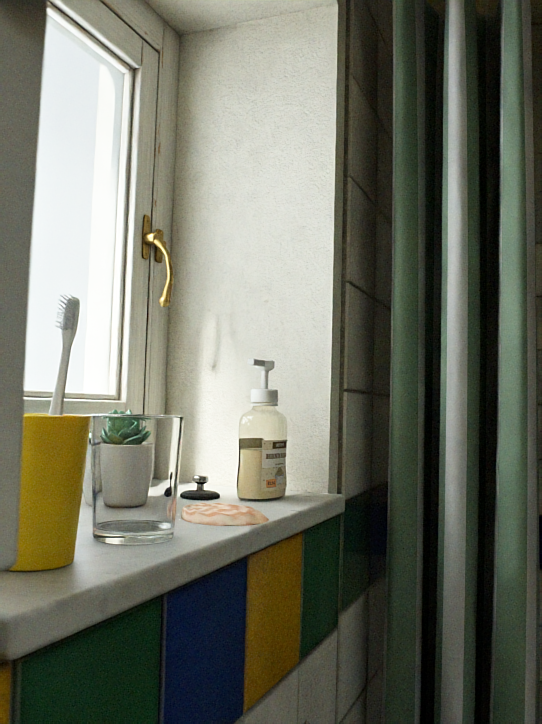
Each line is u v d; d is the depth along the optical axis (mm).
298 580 767
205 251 1001
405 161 979
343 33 975
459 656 902
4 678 354
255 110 987
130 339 921
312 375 924
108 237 912
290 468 926
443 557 924
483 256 1059
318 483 909
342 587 930
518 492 893
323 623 852
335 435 933
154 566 468
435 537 1050
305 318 934
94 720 424
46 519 439
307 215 944
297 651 764
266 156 974
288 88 969
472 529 924
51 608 369
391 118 1215
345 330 954
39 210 788
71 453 450
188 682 534
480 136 1070
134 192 932
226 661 597
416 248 985
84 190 864
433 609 1043
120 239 924
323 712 853
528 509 896
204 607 560
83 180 862
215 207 1000
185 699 530
